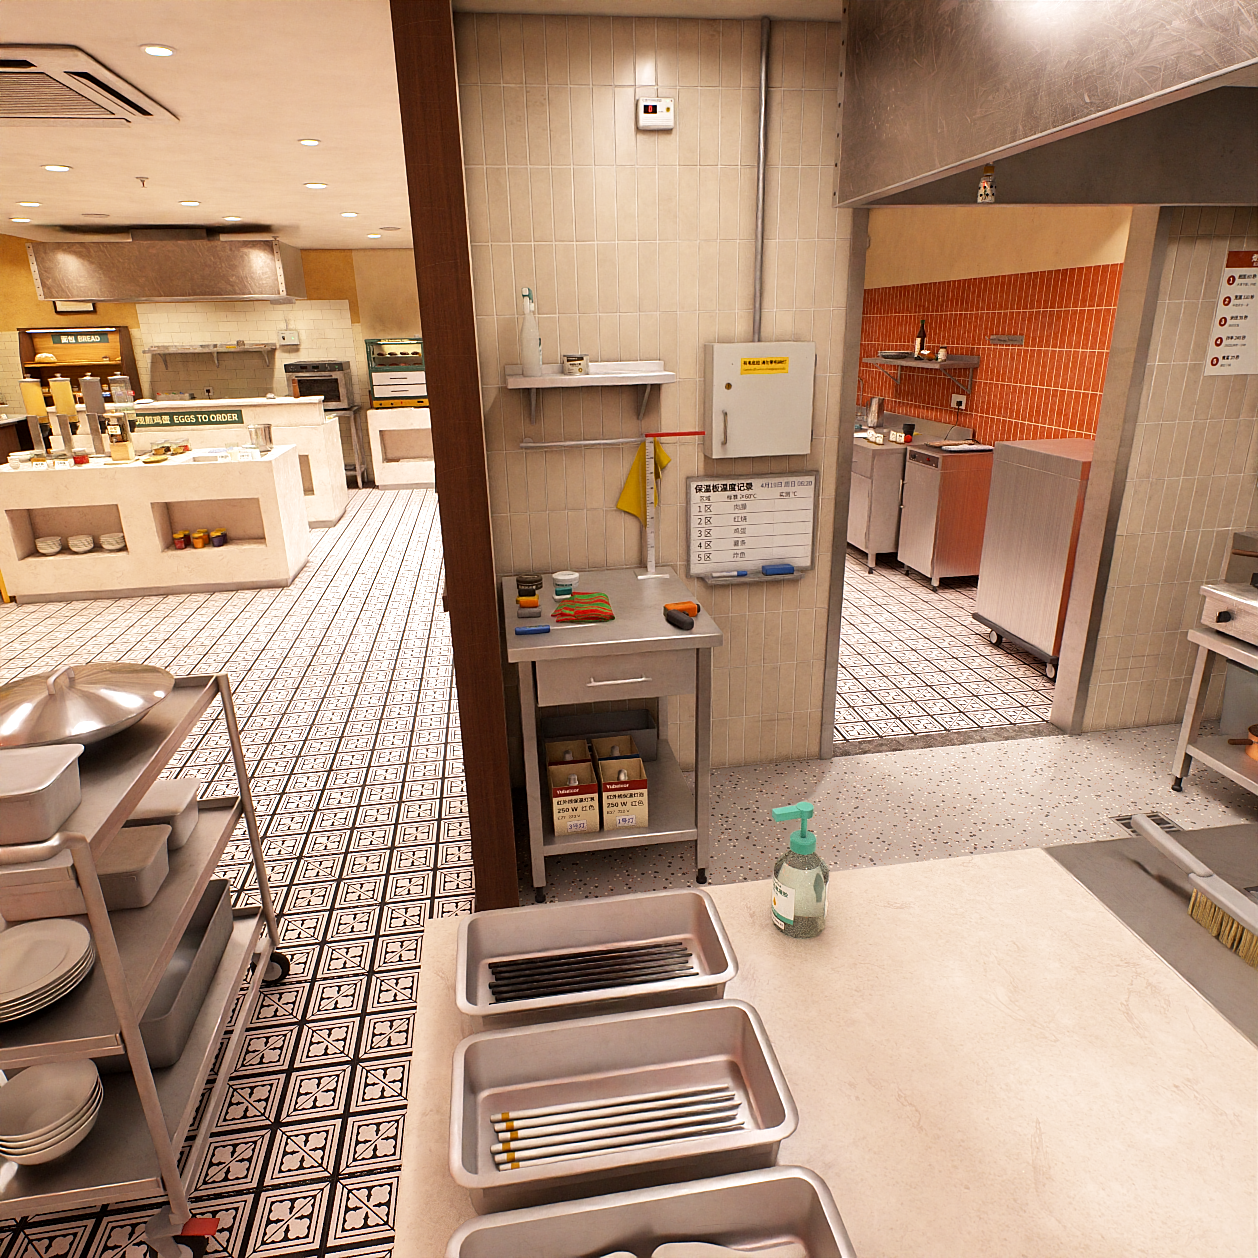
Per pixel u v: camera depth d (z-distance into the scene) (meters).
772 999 1.019
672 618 2.433
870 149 2.281
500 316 2.701
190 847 1.969
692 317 2.790
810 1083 0.906
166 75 2.935
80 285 6.810
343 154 4.313
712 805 3.120
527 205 2.606
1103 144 2.603
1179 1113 0.862
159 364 9.299
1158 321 3.040
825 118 2.654
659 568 2.970
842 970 1.062
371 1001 2.246
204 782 3.367
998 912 1.158
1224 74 1.212
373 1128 1.888
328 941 2.471
